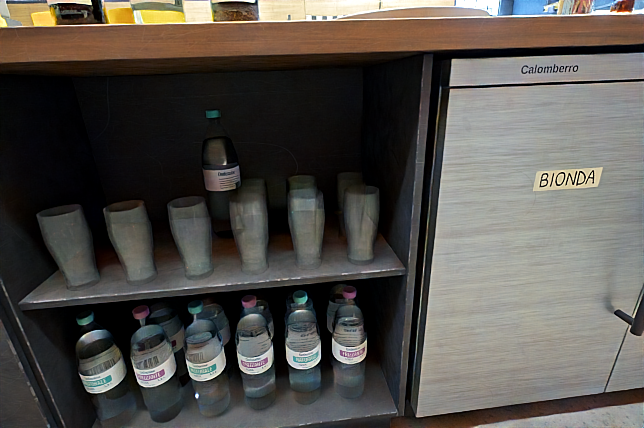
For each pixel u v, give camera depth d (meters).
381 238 0.858
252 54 0.490
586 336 0.818
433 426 0.939
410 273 0.709
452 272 0.705
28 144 0.706
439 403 0.845
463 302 0.737
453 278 0.711
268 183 1.032
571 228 0.699
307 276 0.700
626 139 0.639
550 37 0.528
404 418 0.965
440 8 0.535
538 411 0.970
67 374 0.774
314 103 0.963
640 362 0.874
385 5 5.271
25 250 0.677
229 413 0.870
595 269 0.745
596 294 0.772
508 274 0.723
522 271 0.725
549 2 8.794
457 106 0.581
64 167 0.817
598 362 0.856
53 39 0.457
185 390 0.942
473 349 0.791
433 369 0.800
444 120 0.596
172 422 0.853
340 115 0.983
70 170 0.840
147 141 0.950
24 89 0.706
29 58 0.461
